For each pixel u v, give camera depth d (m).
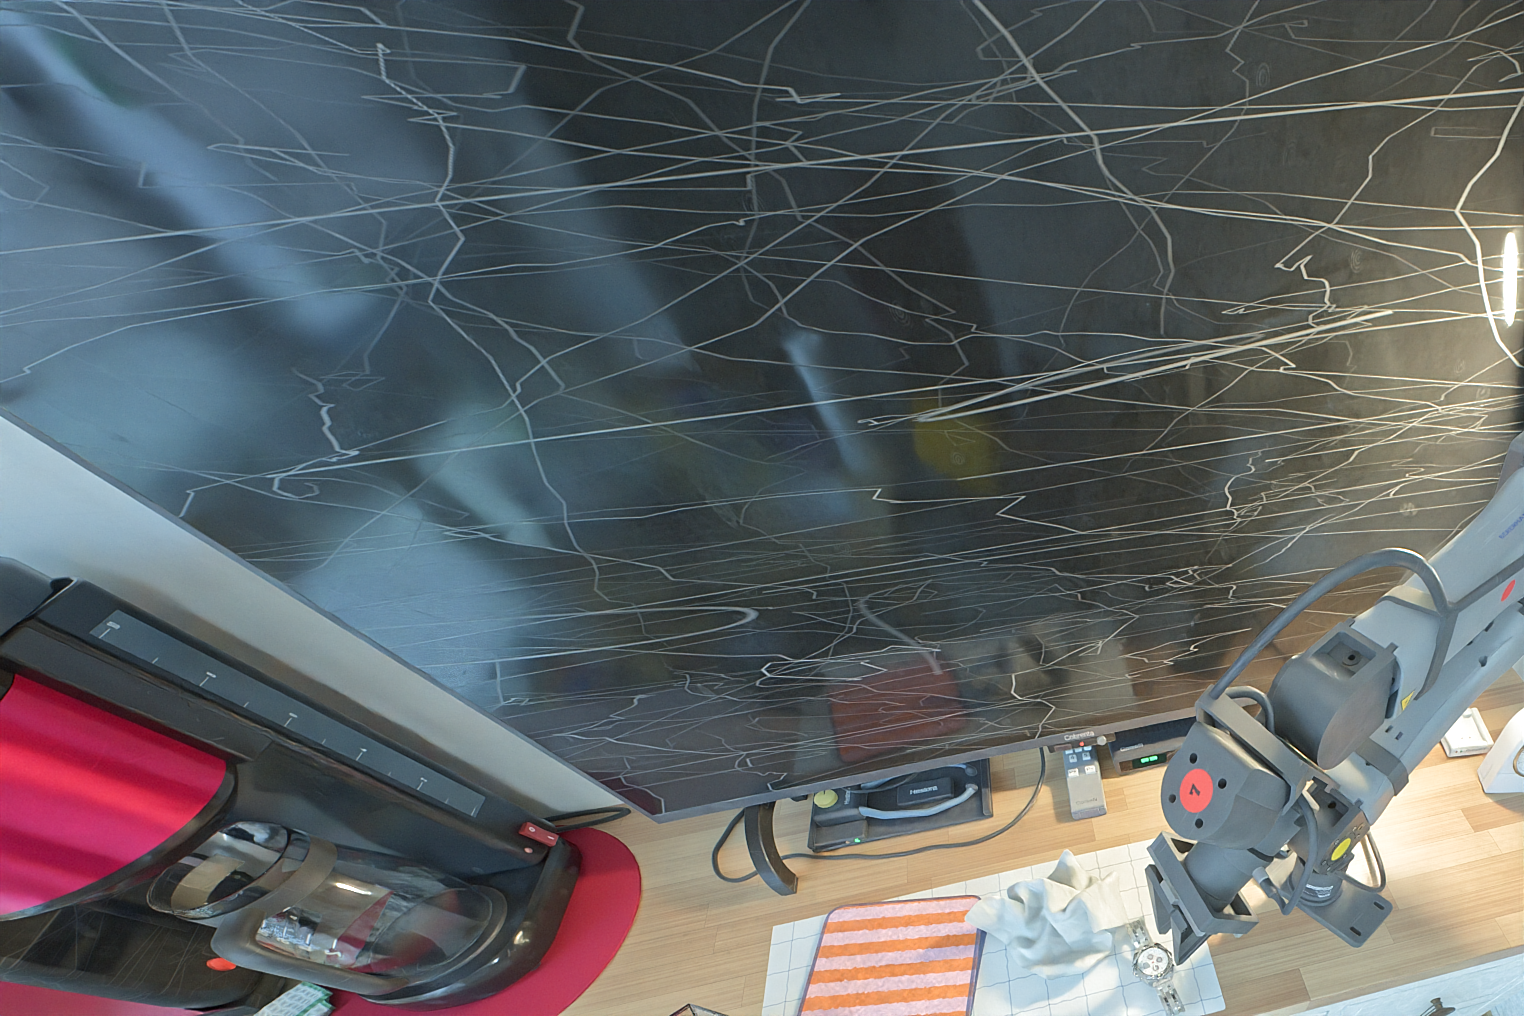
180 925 0.492
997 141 0.261
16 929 0.421
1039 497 0.391
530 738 0.447
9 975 0.417
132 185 0.219
